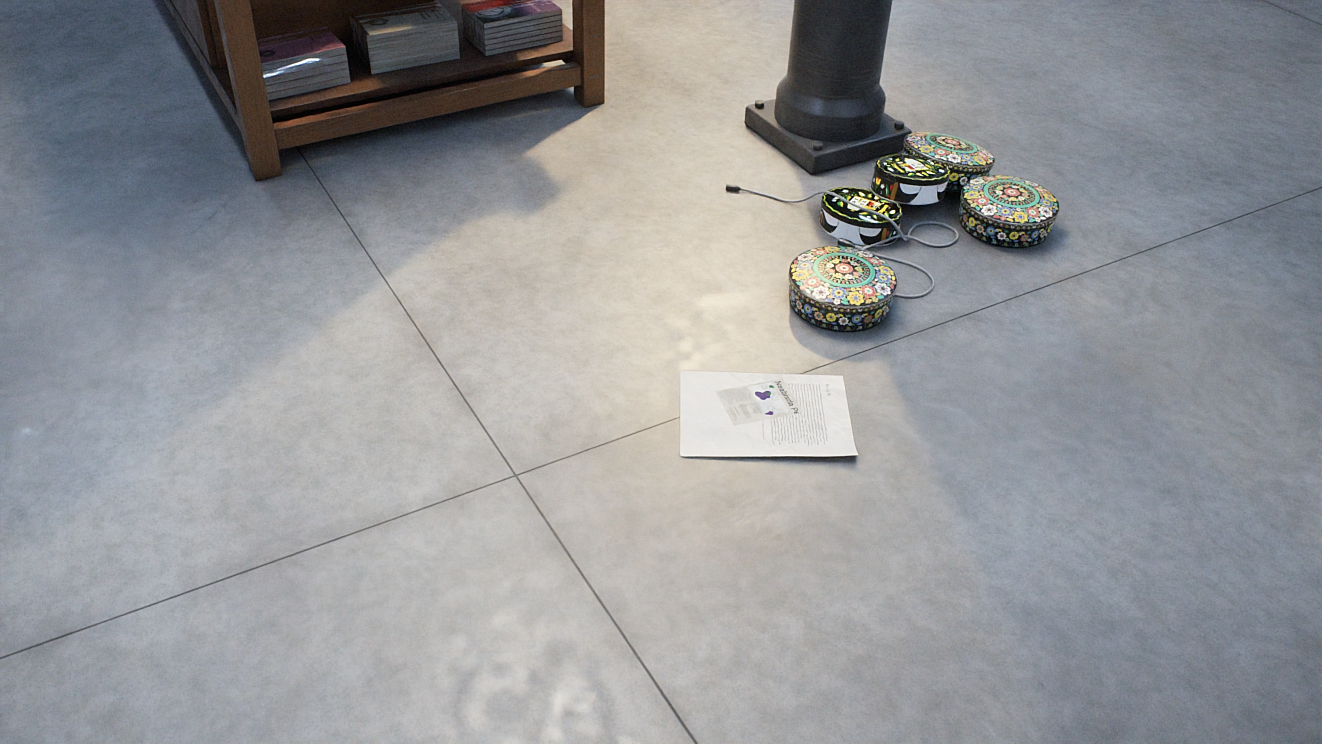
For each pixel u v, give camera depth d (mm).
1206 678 1497
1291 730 1436
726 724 1423
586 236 2296
